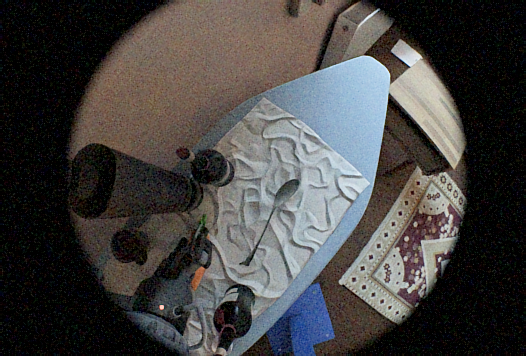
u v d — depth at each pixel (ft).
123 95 0.916
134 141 1.220
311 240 1.120
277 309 1.050
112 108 0.910
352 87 1.316
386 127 2.971
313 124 1.262
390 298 3.576
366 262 3.737
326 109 1.283
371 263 3.734
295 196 1.172
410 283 3.629
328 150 1.223
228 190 1.181
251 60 1.662
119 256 0.967
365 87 1.317
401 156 4.186
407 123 2.574
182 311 0.521
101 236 1.559
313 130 1.254
